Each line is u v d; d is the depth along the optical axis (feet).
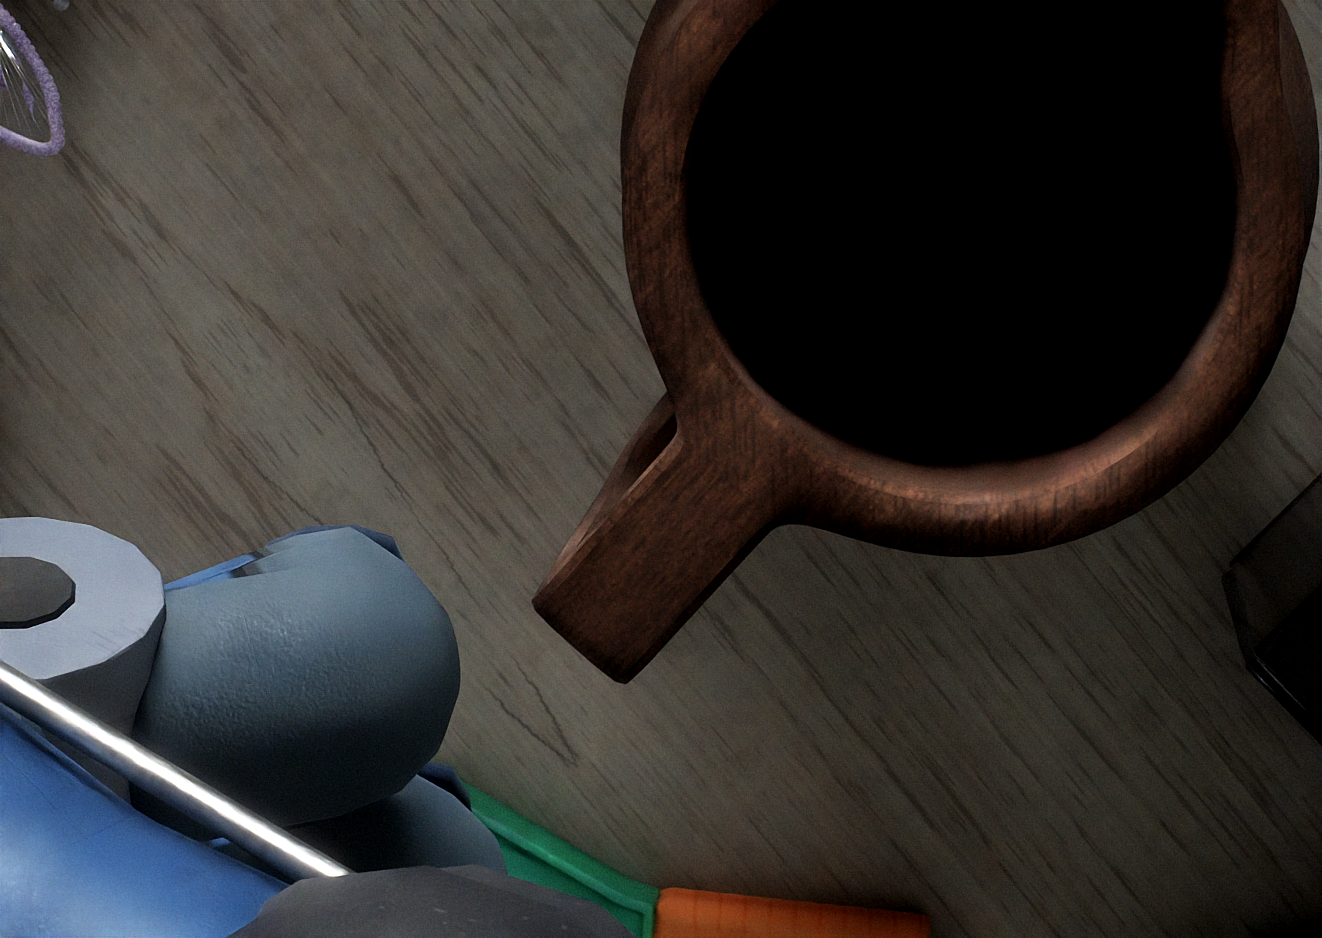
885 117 2.154
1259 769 2.246
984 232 2.161
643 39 1.932
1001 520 1.655
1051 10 2.127
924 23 2.138
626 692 2.285
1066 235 2.156
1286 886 2.261
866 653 2.261
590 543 1.695
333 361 2.261
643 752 2.293
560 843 2.297
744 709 2.278
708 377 1.661
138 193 2.253
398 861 0.917
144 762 0.588
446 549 2.279
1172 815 2.260
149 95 2.238
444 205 2.231
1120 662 2.242
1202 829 2.259
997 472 1.731
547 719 2.296
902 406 2.058
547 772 2.303
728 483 1.672
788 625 2.263
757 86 2.132
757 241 2.119
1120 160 2.142
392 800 0.932
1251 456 2.204
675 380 1.667
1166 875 2.269
